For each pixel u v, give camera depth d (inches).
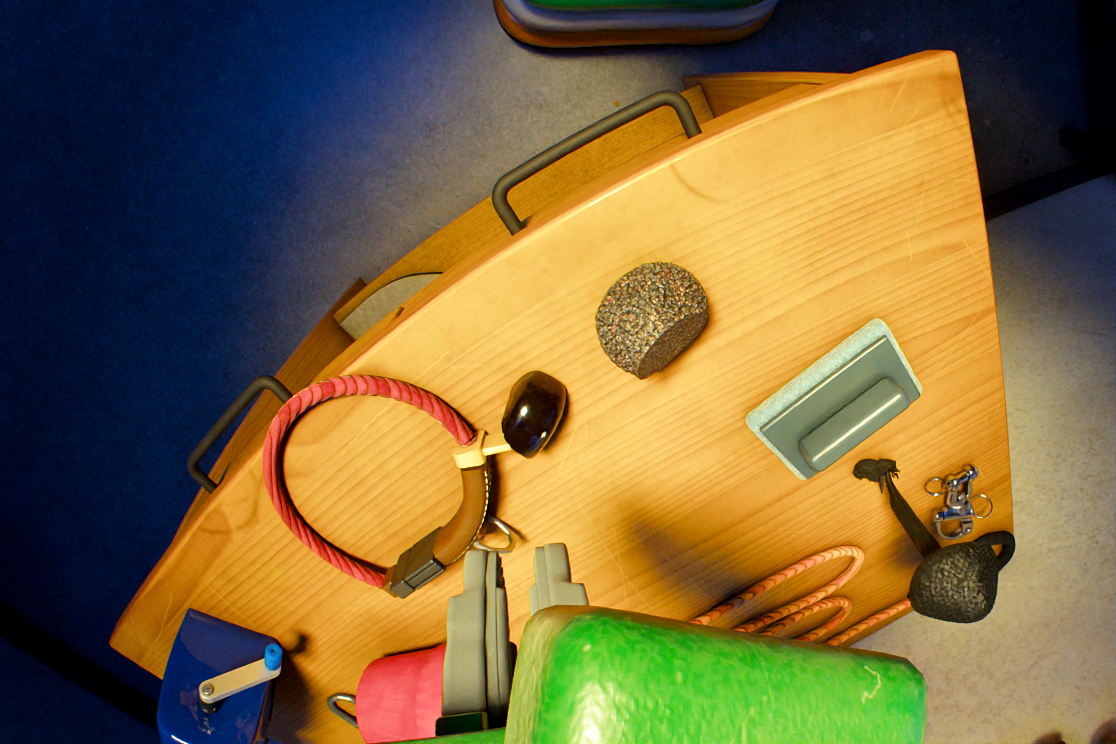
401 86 22.50
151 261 17.96
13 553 16.22
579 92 28.20
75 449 18.92
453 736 3.37
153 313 19.88
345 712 13.29
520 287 8.84
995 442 17.55
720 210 9.54
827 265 11.22
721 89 22.67
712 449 13.20
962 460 17.45
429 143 25.78
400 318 8.48
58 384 15.77
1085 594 21.20
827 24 31.01
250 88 16.56
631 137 26.62
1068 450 25.95
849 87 8.81
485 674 4.39
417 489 10.31
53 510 18.82
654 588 15.54
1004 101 39.53
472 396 9.69
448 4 20.58
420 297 11.98
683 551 15.05
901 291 12.38
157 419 23.78
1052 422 27.34
